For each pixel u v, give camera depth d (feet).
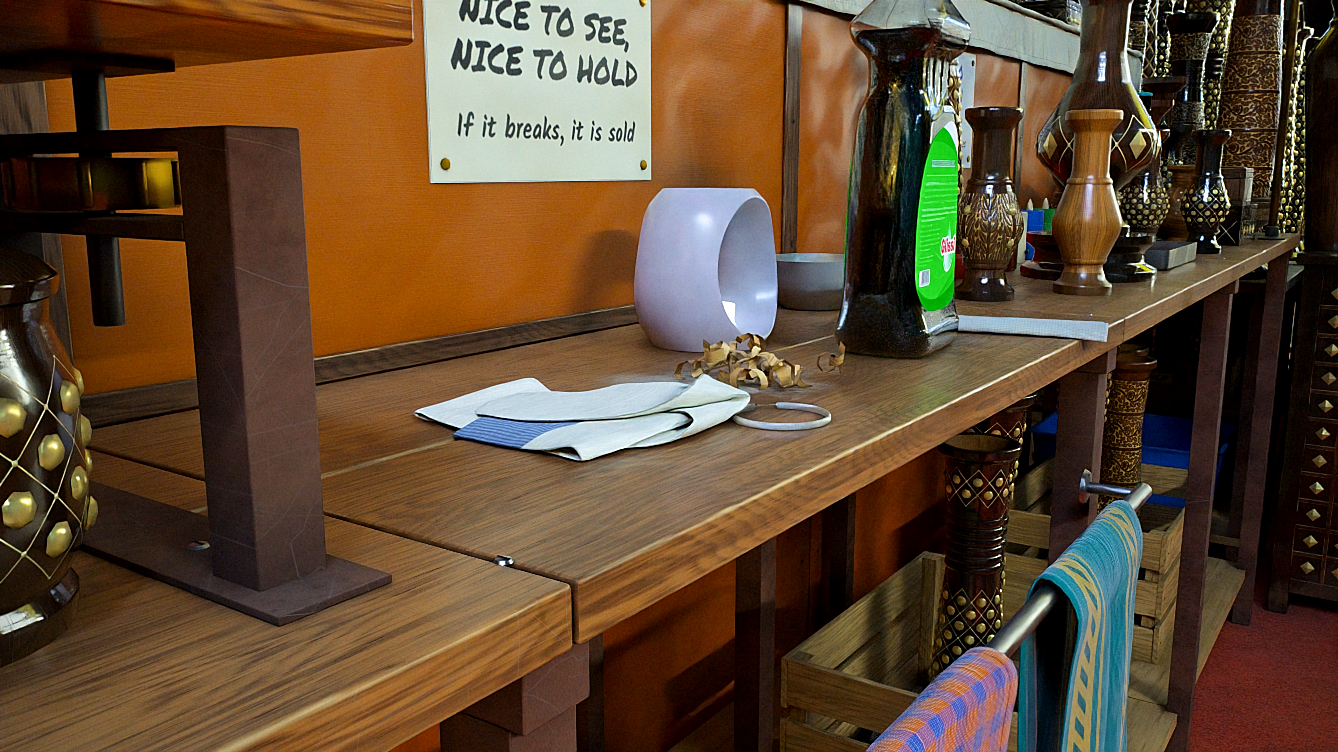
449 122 2.280
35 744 0.772
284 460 1.032
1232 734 5.880
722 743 5.054
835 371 2.196
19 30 0.899
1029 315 3.034
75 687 0.857
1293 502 7.326
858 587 6.907
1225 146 7.235
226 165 0.952
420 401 1.916
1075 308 3.186
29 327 0.902
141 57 1.095
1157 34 9.422
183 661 0.903
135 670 0.886
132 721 0.804
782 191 3.483
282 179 0.997
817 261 3.349
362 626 0.971
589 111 2.650
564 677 1.120
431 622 0.980
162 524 1.221
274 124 1.944
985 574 4.310
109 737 0.782
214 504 1.046
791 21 3.395
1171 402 9.158
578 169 2.639
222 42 0.971
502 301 2.476
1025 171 5.538
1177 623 5.254
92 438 1.654
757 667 3.821
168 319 1.818
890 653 5.211
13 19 0.837
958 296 3.411
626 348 2.482
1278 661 6.751
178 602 1.026
